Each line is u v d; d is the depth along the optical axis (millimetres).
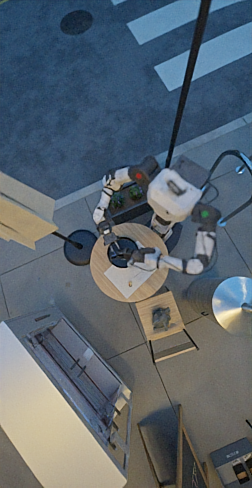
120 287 1508
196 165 950
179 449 1466
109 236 1230
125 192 2087
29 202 1032
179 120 1501
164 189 943
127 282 1511
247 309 1255
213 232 903
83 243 2325
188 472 1435
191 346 1320
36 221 1077
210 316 1509
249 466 1699
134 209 2069
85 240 2336
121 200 1943
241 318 1327
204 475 1640
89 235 2354
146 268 1521
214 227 901
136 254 1120
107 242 1224
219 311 1364
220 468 1771
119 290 1503
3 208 878
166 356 1305
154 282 1492
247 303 1299
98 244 1606
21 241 1103
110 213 2039
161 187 947
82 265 2304
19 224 1014
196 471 1557
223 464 1657
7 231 987
